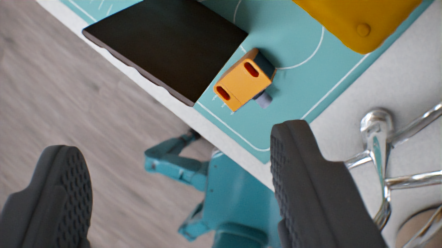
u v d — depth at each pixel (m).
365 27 0.168
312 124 0.299
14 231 0.076
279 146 0.104
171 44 0.206
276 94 0.294
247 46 0.281
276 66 0.283
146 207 1.574
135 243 1.744
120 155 1.462
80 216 0.107
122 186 1.553
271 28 0.269
